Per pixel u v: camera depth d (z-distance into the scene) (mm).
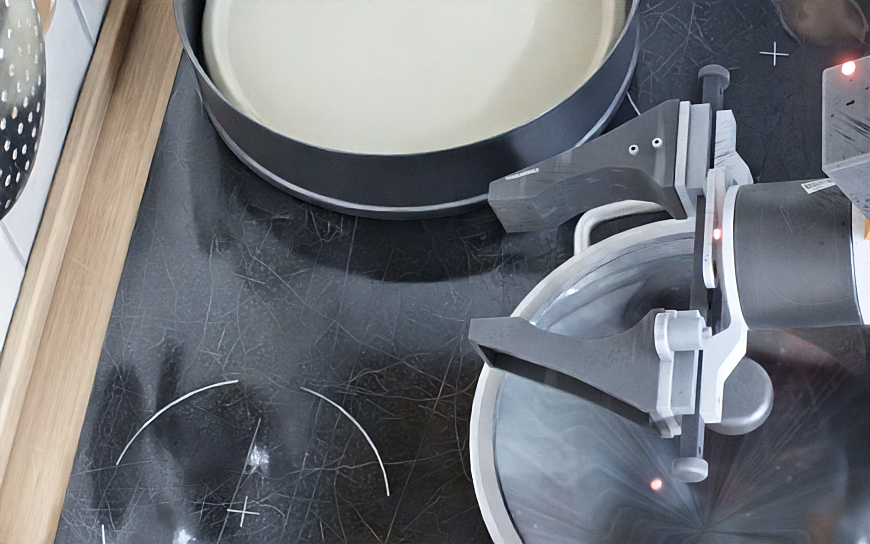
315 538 776
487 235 857
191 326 842
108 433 814
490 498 647
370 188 843
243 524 783
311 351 829
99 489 798
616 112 891
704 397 583
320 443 802
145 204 884
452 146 867
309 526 780
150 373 830
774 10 920
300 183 863
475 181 843
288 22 921
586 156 648
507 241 854
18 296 845
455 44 903
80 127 893
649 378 587
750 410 613
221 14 923
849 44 904
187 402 820
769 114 883
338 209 866
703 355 592
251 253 863
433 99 884
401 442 799
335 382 819
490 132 870
